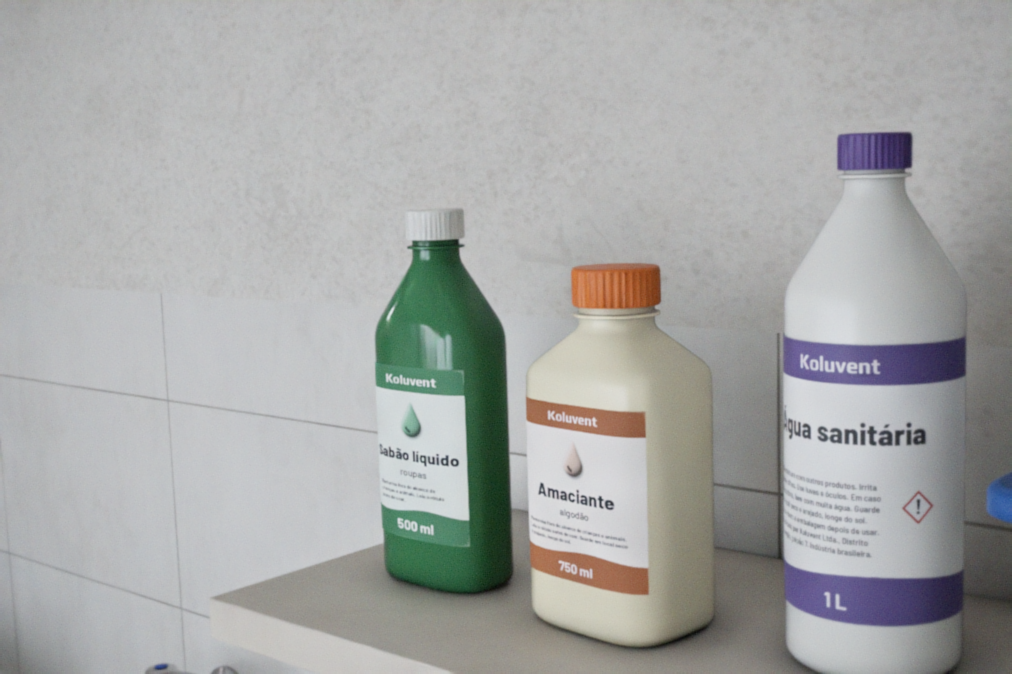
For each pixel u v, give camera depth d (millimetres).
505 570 782
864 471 607
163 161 1202
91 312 1309
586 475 679
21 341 1405
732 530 847
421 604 759
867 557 611
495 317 771
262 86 1099
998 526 733
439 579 775
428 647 690
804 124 782
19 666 1491
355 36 1020
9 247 1398
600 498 674
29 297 1383
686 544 681
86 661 1393
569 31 886
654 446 661
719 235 828
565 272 912
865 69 753
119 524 1320
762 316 815
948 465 612
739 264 821
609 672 648
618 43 861
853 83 759
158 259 1225
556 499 697
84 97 1274
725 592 763
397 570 798
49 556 1418
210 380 1194
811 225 786
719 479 849
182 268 1202
